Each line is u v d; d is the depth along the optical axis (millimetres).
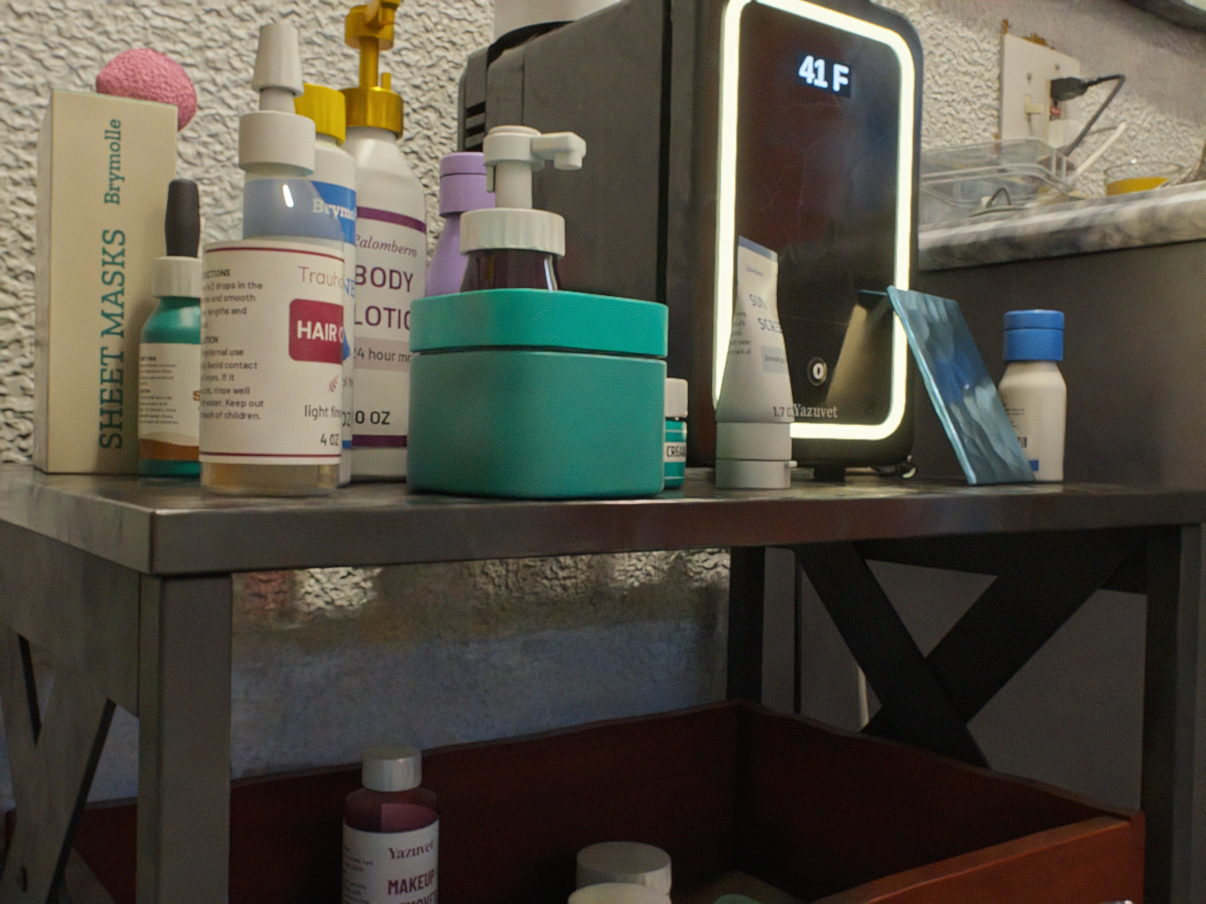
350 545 343
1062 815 661
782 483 510
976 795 706
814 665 921
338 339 386
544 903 774
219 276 370
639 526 405
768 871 844
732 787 869
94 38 660
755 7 573
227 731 327
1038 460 658
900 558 797
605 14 612
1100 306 733
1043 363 663
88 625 376
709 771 856
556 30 649
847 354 620
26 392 645
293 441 371
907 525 488
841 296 616
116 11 667
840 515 464
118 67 557
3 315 637
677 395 492
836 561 830
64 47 651
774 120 583
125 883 618
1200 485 683
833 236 611
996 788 695
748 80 572
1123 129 1113
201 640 322
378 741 775
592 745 793
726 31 562
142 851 327
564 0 670
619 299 404
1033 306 770
